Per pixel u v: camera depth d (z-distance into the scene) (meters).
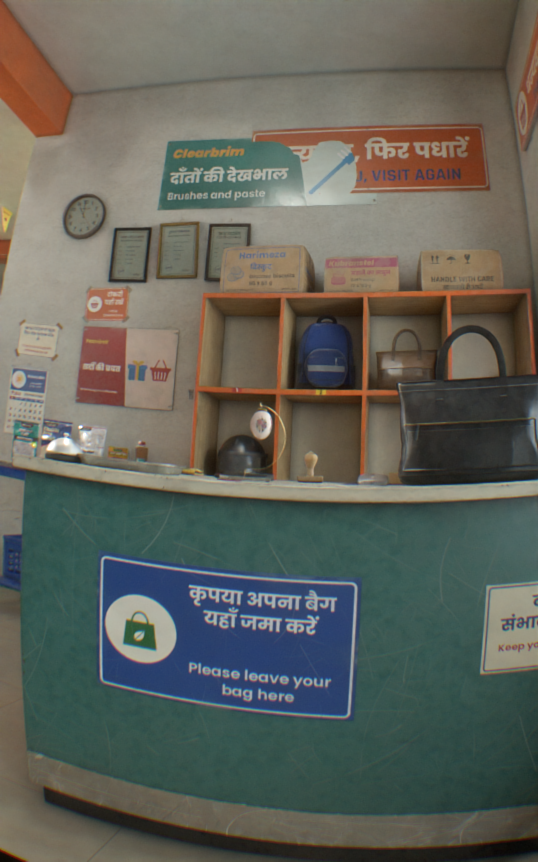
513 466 1.013
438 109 3.620
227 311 3.198
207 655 0.900
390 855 0.669
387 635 0.880
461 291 2.779
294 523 0.988
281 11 3.321
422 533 0.949
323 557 0.956
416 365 2.794
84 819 0.737
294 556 0.963
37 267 3.597
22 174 5.275
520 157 3.384
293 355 3.106
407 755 0.767
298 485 0.998
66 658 0.914
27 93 3.514
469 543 0.928
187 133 3.812
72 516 1.037
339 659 0.871
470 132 3.523
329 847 0.695
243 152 3.686
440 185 3.417
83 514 1.037
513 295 2.784
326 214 3.452
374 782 0.748
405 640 0.871
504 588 0.882
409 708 0.812
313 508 0.994
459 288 2.829
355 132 3.631
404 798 0.723
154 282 3.441
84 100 4.069
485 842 0.638
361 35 3.486
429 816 0.692
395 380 2.774
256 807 0.741
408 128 3.591
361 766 0.768
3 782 0.797
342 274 2.955
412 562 0.930
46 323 3.437
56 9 3.269
